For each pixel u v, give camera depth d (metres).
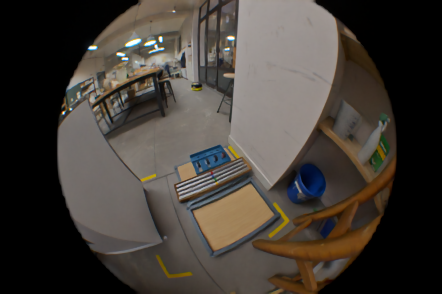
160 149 1.014
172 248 0.409
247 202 0.668
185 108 1.708
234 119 0.883
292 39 0.209
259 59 0.416
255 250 0.441
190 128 1.284
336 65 0.131
